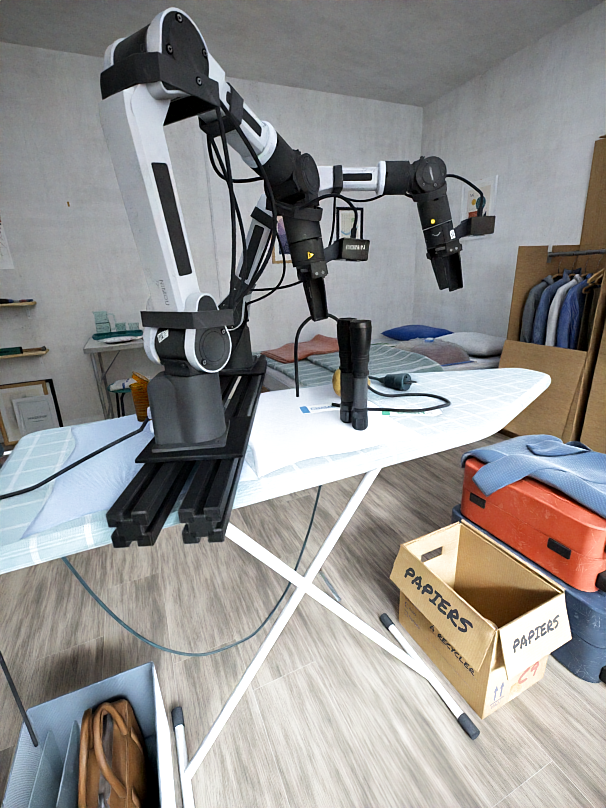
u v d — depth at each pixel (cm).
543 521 107.7
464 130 314.1
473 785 84.9
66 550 40.1
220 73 42.5
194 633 124.5
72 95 248.6
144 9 207.2
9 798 68.6
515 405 71.0
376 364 258.0
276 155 52.4
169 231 40.1
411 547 117.1
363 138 334.5
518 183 280.7
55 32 222.6
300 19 221.3
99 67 250.2
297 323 357.7
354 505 83.7
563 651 107.7
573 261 250.5
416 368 244.1
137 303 298.0
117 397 261.7
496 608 117.0
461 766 88.2
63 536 39.9
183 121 277.2
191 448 47.1
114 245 281.1
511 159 282.4
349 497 195.7
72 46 236.4
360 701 102.5
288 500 195.6
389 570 146.8
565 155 249.3
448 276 76.3
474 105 302.1
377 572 146.1
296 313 354.5
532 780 85.2
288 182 57.1
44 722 83.8
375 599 134.2
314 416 69.2
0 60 230.8
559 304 220.8
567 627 95.7
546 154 259.8
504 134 284.0
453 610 96.7
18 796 71.8
